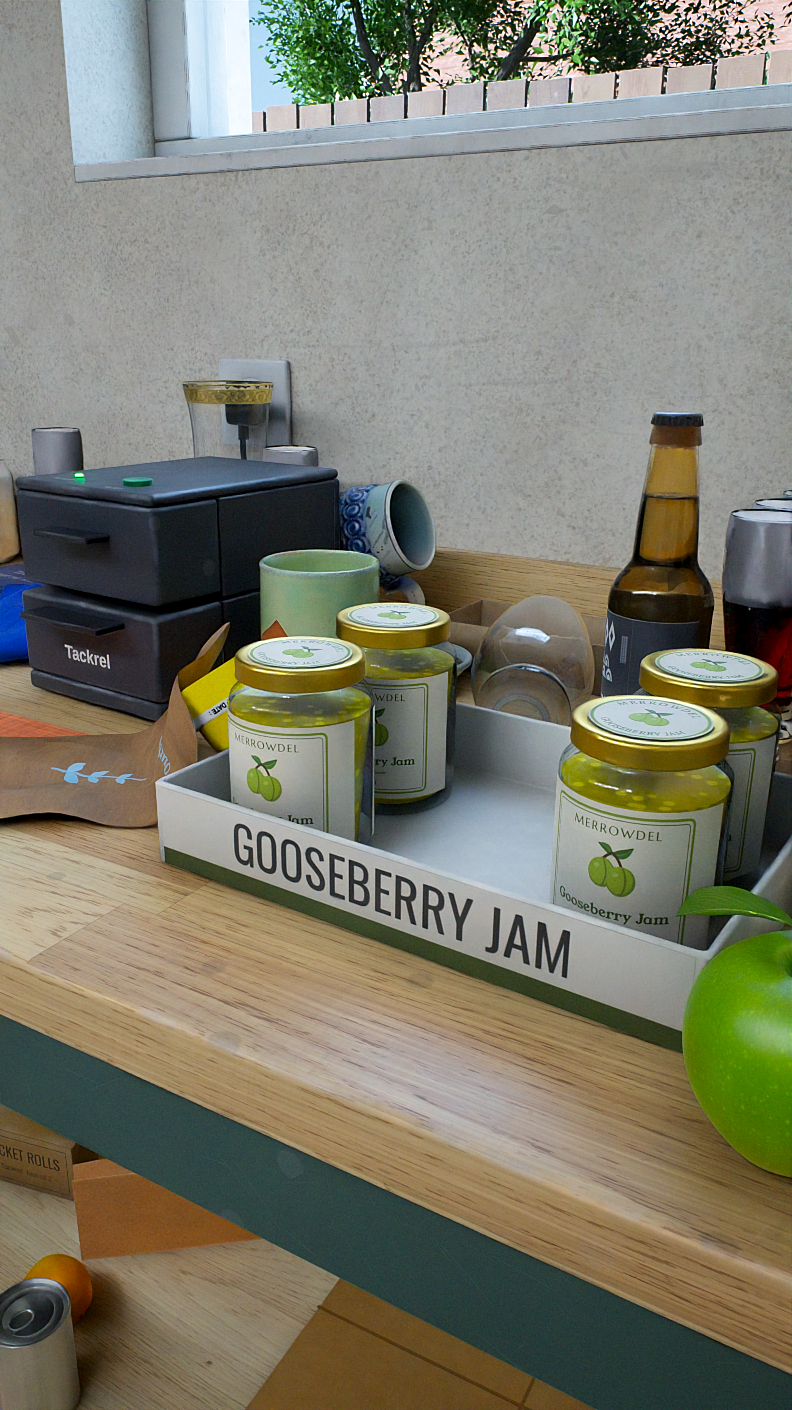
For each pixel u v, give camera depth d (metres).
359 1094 0.384
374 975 0.455
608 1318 0.409
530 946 0.433
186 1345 1.052
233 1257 1.153
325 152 0.960
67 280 1.153
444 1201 0.373
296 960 0.465
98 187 1.098
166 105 1.170
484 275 0.918
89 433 1.199
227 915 0.500
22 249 1.173
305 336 1.024
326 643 0.539
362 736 0.524
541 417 0.928
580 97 2.780
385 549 0.855
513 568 0.957
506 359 0.929
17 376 1.231
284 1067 0.398
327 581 0.704
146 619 0.710
